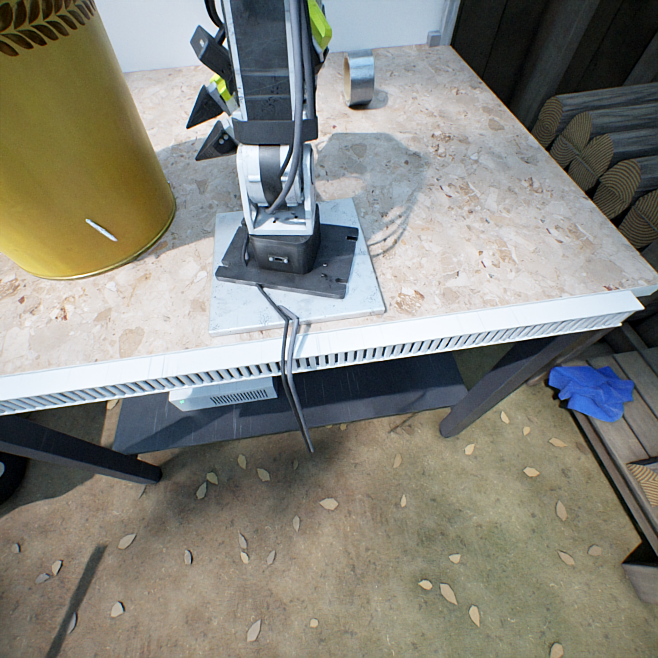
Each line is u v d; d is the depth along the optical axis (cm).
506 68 163.9
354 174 59.0
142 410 104.3
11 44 28.0
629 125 90.0
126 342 41.4
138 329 42.4
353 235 47.4
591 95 96.1
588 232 49.3
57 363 40.1
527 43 156.3
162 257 49.3
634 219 81.2
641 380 107.2
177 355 40.5
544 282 44.4
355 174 59.0
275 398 105.1
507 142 62.9
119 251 46.8
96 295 45.7
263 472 114.8
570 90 140.2
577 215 51.3
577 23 86.2
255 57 29.4
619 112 89.7
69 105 33.4
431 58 85.0
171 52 84.3
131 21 78.5
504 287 44.2
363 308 41.5
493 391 79.4
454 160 60.3
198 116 48.2
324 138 65.8
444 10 84.2
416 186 56.5
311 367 42.9
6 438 61.0
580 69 134.3
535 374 123.2
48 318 43.8
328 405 103.3
